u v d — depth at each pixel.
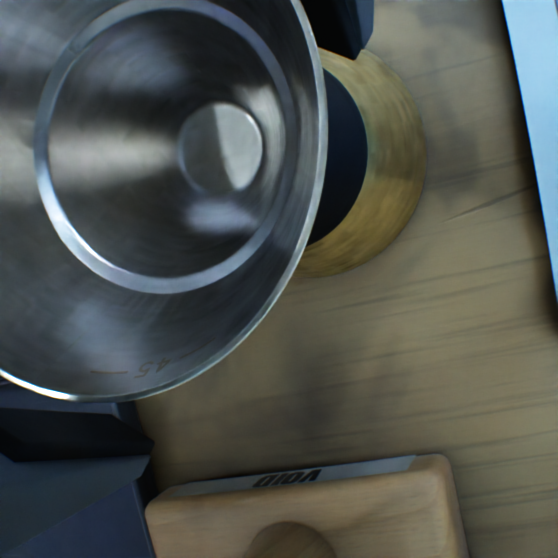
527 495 0.150
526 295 0.147
